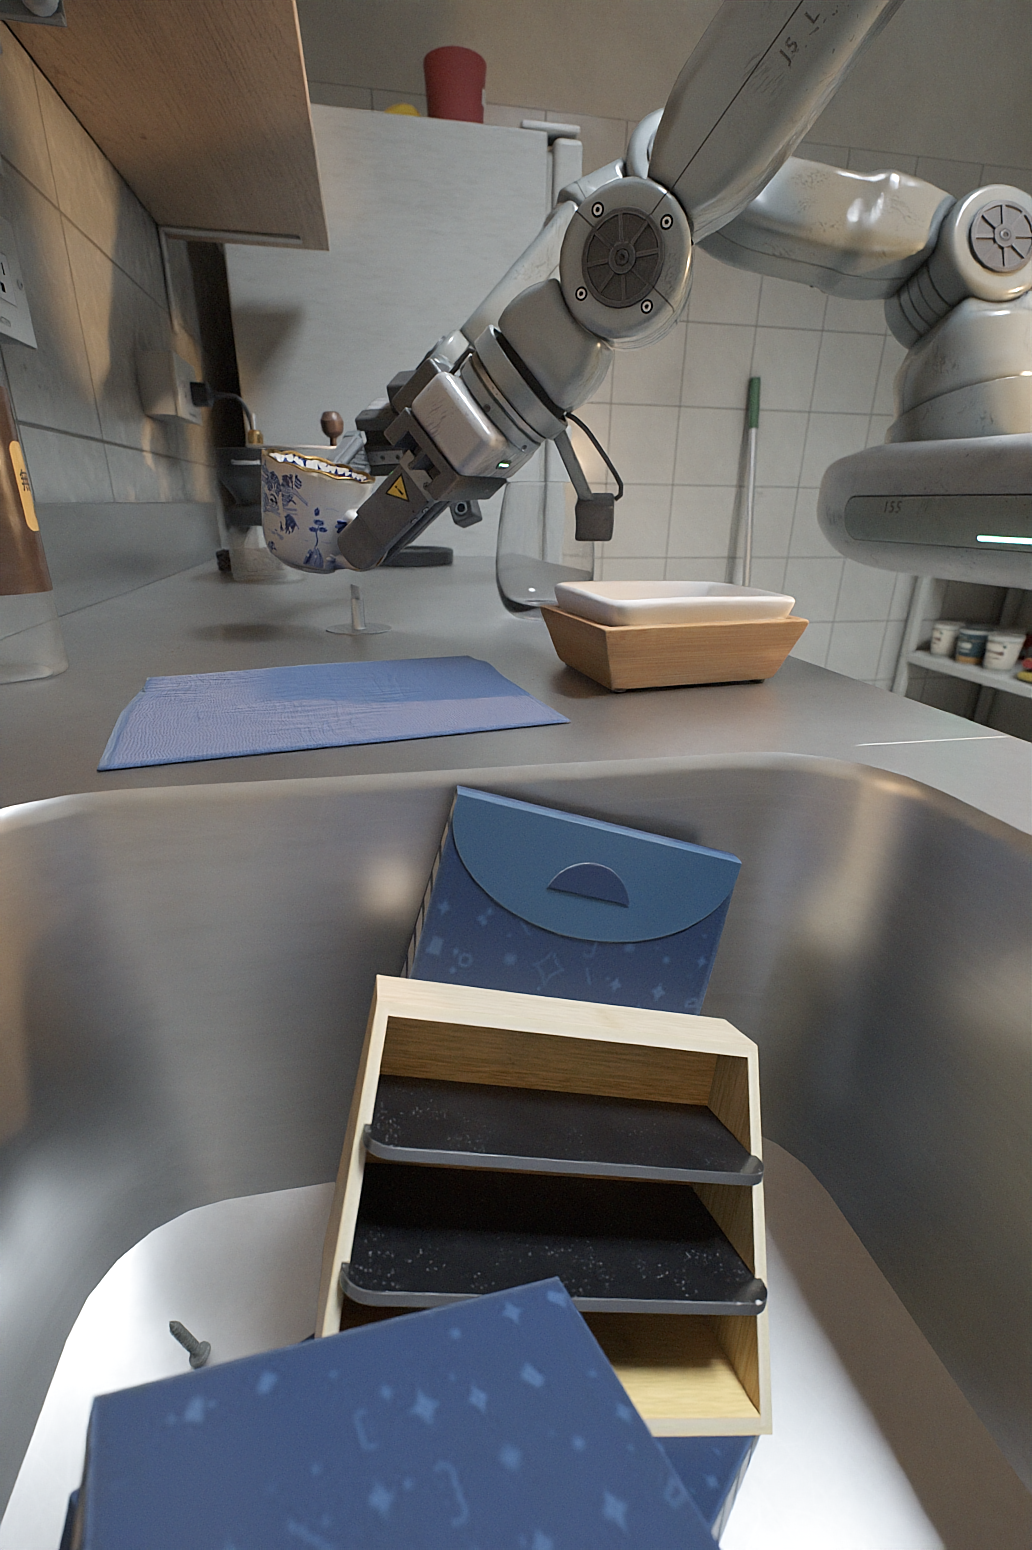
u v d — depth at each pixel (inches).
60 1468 8.40
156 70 24.96
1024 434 21.37
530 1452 5.88
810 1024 12.04
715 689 15.01
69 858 9.22
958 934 9.34
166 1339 9.84
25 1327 9.06
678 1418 8.06
